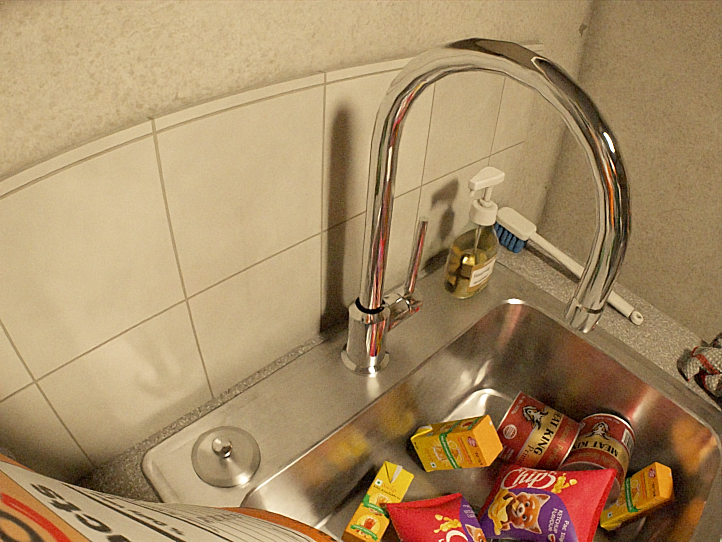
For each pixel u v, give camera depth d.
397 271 0.615
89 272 0.302
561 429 0.558
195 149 0.319
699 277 0.723
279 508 0.453
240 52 0.310
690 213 0.694
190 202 0.340
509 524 0.489
